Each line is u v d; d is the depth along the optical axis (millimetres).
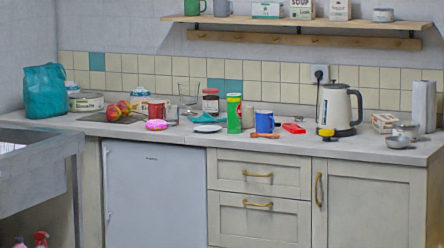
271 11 4907
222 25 5176
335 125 4589
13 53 5298
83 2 5513
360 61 4892
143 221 4888
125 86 5481
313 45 4963
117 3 5422
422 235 4273
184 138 4674
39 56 5497
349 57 4912
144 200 4865
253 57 5132
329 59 4958
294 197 4500
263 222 4597
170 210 4812
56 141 4617
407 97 4813
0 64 5211
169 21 5304
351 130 4626
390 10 4652
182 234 4806
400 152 4290
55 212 5110
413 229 4286
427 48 4739
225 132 4734
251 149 4533
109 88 5527
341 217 4427
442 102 4745
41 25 5494
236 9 5127
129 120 5030
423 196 4241
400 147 4329
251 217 4619
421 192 4242
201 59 5253
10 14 5254
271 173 4522
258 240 4615
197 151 4693
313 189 4453
